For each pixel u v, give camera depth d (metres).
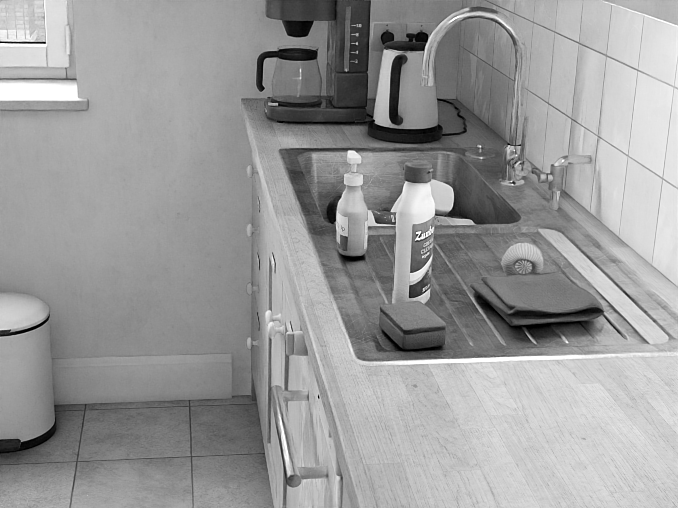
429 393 1.419
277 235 2.067
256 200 3.029
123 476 2.954
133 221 3.198
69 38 3.244
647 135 1.912
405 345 1.544
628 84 1.988
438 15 3.129
